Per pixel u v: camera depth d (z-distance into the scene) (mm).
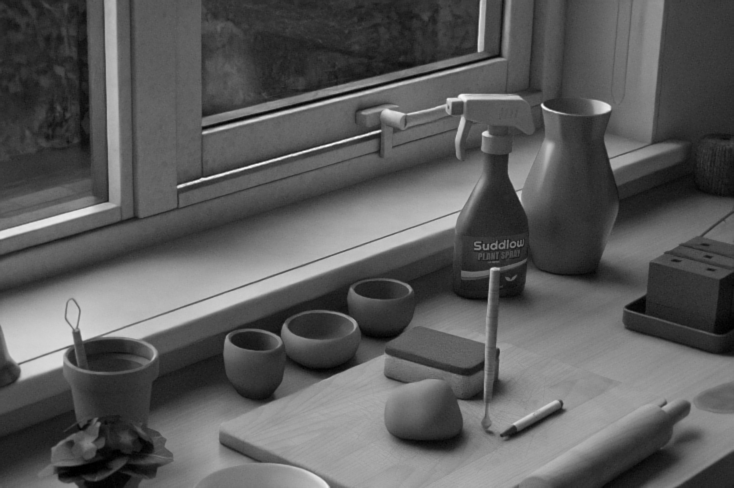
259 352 1495
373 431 1430
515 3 2155
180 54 1723
